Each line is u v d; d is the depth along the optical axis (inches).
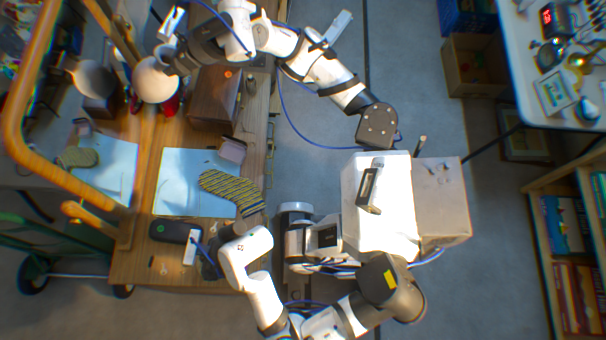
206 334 74.44
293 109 94.39
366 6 109.12
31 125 28.56
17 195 80.62
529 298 82.87
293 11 105.62
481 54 102.92
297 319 37.47
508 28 72.12
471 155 86.08
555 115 65.48
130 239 46.47
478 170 93.06
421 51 104.73
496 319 80.60
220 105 50.27
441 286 82.06
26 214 79.39
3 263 75.55
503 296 82.50
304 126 92.97
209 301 76.67
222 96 50.78
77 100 34.11
